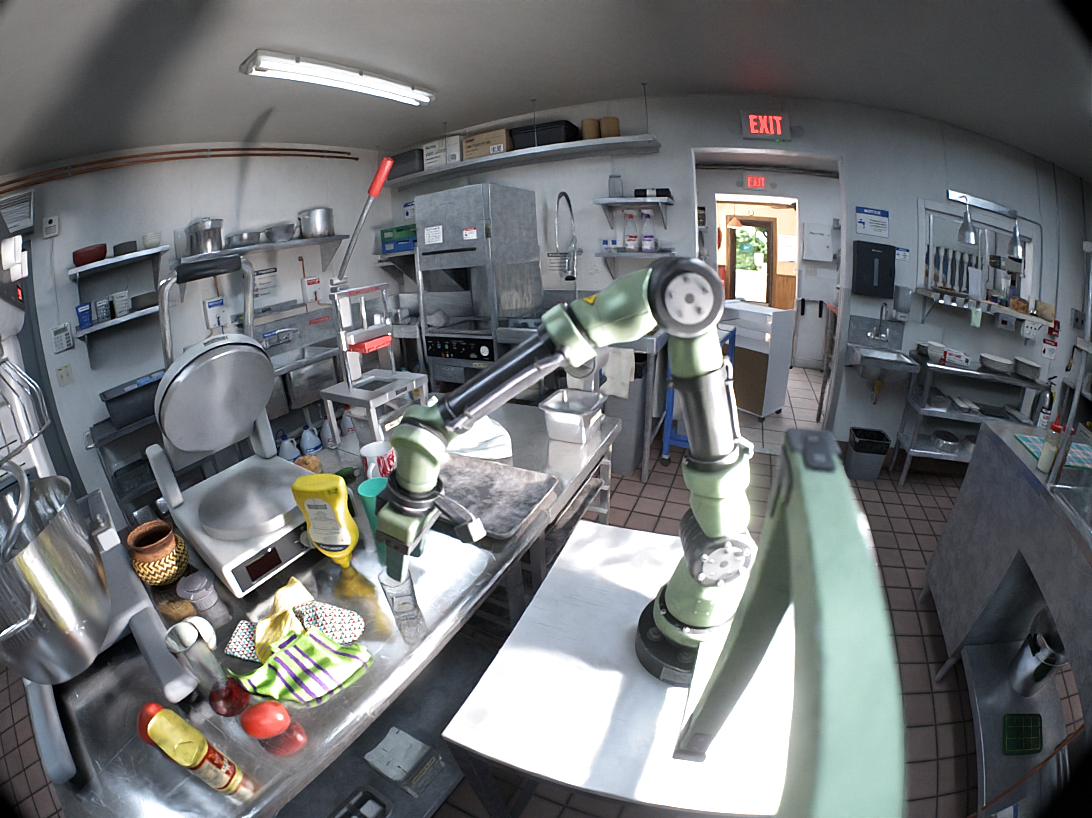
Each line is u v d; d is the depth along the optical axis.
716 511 0.431
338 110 2.126
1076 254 0.893
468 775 0.481
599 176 2.701
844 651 0.081
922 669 0.869
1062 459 0.492
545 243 3.068
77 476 1.430
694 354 0.380
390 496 0.472
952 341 1.812
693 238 2.555
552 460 1.076
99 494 0.457
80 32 0.340
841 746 0.055
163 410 0.548
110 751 0.201
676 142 2.369
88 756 0.165
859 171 1.837
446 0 1.115
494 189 2.437
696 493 0.435
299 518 0.695
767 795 0.280
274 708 0.357
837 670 0.076
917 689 0.803
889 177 1.736
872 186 1.825
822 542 0.128
